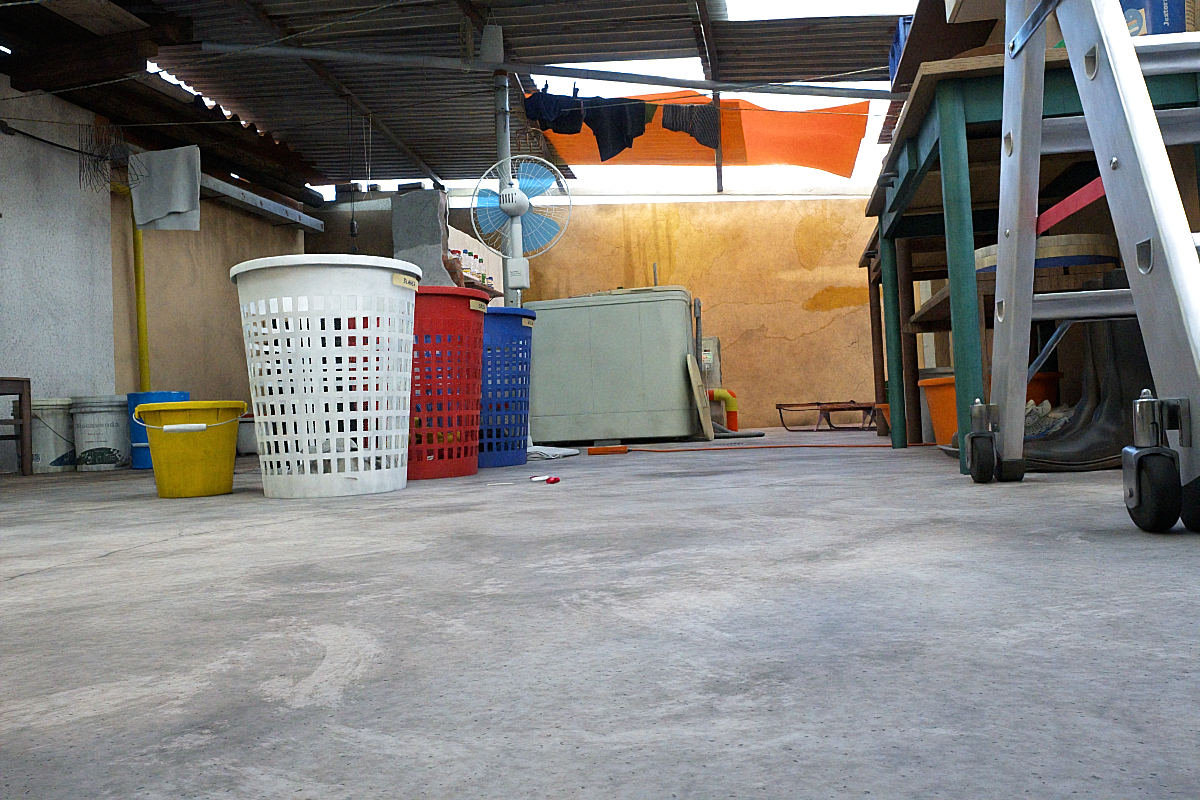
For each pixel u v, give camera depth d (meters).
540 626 0.577
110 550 1.078
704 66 5.243
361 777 0.336
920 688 0.409
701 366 4.705
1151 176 0.872
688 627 0.554
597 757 0.347
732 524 1.057
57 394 5.005
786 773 0.321
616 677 0.454
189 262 6.454
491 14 4.731
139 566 0.930
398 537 1.087
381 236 7.892
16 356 4.738
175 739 0.386
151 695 0.455
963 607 0.566
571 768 0.337
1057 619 0.520
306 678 0.477
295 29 5.024
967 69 1.567
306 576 0.820
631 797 0.308
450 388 2.727
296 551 0.998
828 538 0.902
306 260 1.773
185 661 0.523
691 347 4.641
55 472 4.289
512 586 0.724
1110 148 0.947
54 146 5.061
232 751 0.369
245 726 0.401
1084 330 1.676
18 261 4.779
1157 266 0.858
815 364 7.068
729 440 4.285
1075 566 0.679
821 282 7.069
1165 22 1.539
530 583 0.734
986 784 0.301
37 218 4.920
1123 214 0.926
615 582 0.720
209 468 2.008
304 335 1.794
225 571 0.871
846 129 5.745
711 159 6.726
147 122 5.551
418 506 1.505
